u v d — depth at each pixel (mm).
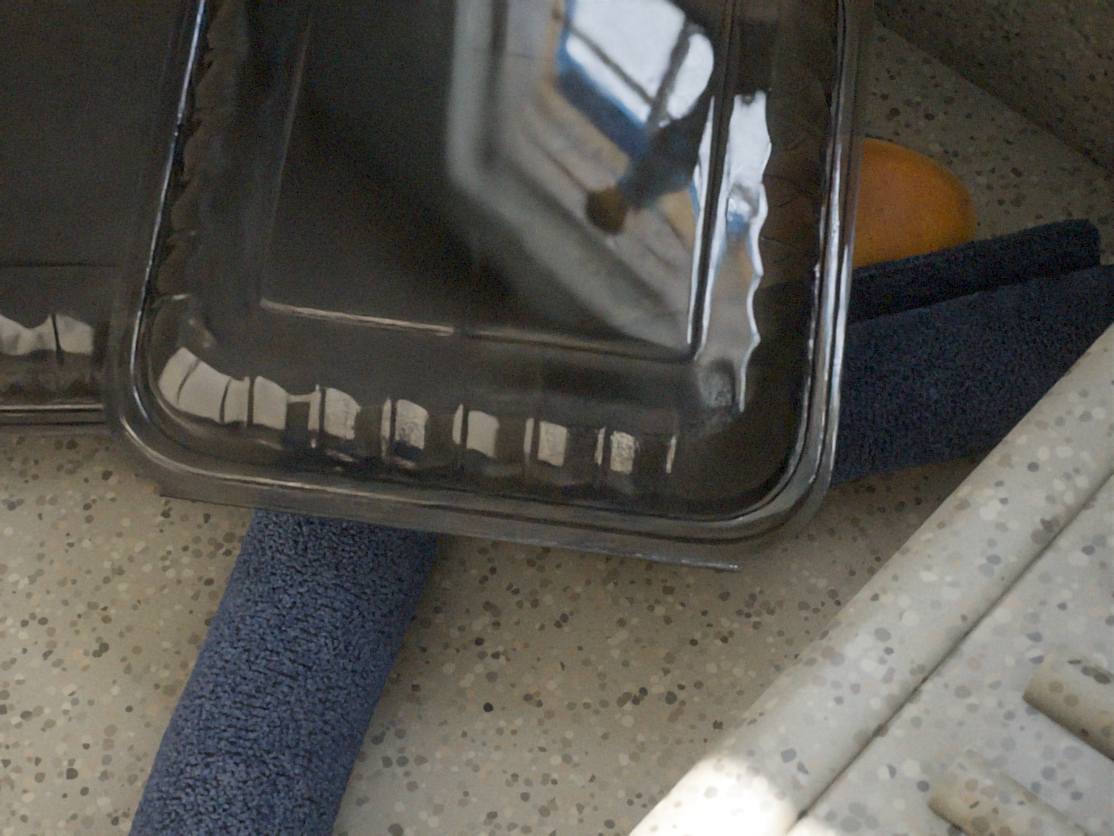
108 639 739
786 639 741
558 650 738
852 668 497
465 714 726
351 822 706
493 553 757
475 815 707
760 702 497
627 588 750
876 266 752
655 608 746
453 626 742
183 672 733
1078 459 526
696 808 480
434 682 732
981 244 757
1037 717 489
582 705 728
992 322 737
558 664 735
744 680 733
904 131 854
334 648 684
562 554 757
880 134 853
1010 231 830
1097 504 520
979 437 742
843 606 747
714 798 481
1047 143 852
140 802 665
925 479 773
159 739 720
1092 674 486
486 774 715
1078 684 485
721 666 735
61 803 708
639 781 714
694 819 478
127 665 734
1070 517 521
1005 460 527
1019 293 746
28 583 749
